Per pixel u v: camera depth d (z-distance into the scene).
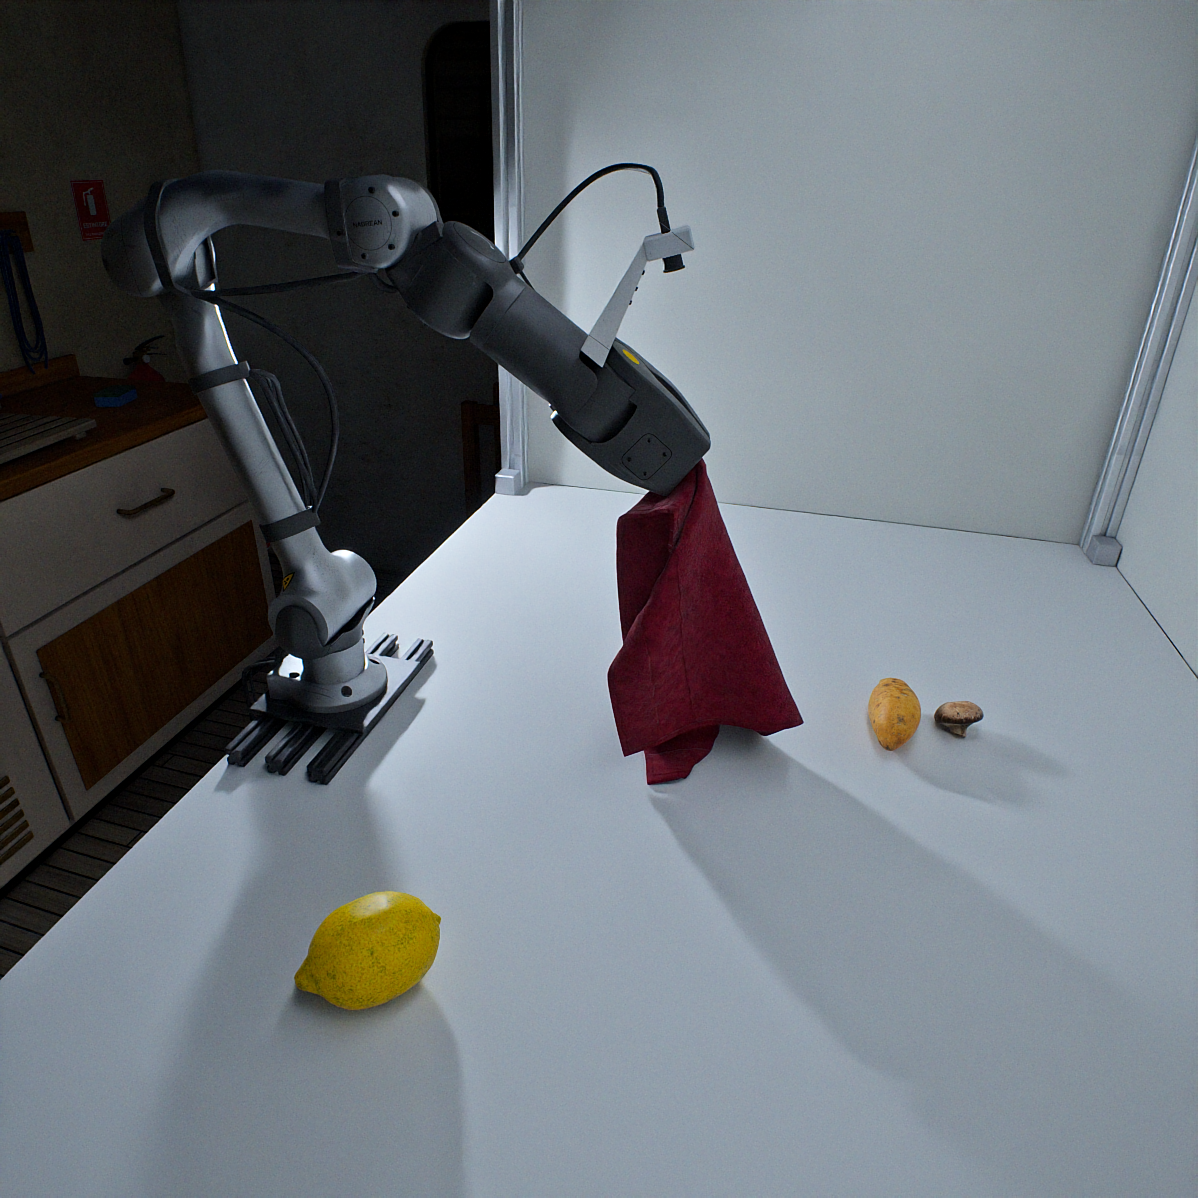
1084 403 1.225
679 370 1.358
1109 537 1.264
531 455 1.495
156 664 1.909
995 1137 0.481
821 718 0.876
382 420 2.797
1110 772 0.801
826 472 1.376
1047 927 0.628
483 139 2.423
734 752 0.821
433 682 0.920
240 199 0.626
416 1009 0.556
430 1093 0.503
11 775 1.549
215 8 2.303
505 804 0.745
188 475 1.933
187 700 2.034
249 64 2.356
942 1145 0.478
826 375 1.304
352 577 0.817
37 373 2.071
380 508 2.964
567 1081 0.513
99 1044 0.519
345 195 0.595
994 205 1.136
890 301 1.230
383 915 0.543
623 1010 0.561
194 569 1.996
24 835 1.594
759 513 1.407
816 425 1.344
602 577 1.169
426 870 0.671
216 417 0.720
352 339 2.687
